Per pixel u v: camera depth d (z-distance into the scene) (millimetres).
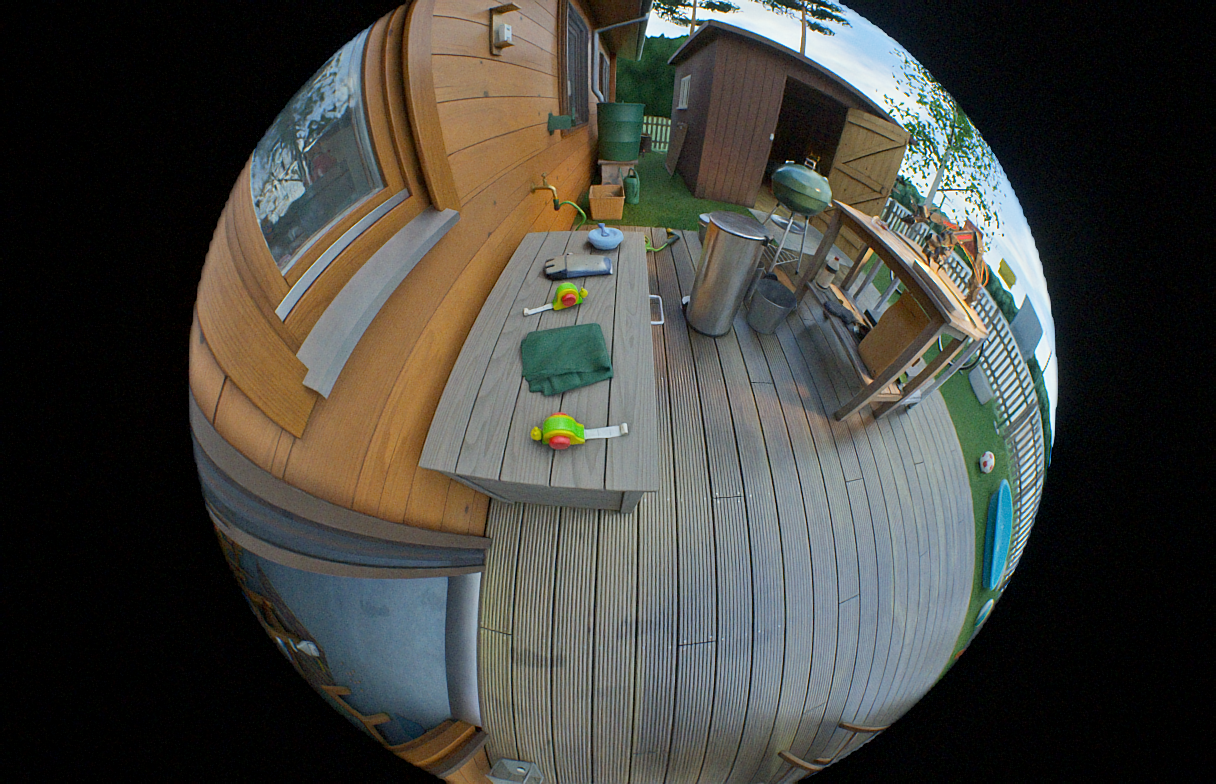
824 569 766
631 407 567
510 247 1040
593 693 532
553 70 942
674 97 3426
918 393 1114
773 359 1393
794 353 1429
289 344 205
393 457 457
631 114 2096
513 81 624
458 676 485
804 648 573
